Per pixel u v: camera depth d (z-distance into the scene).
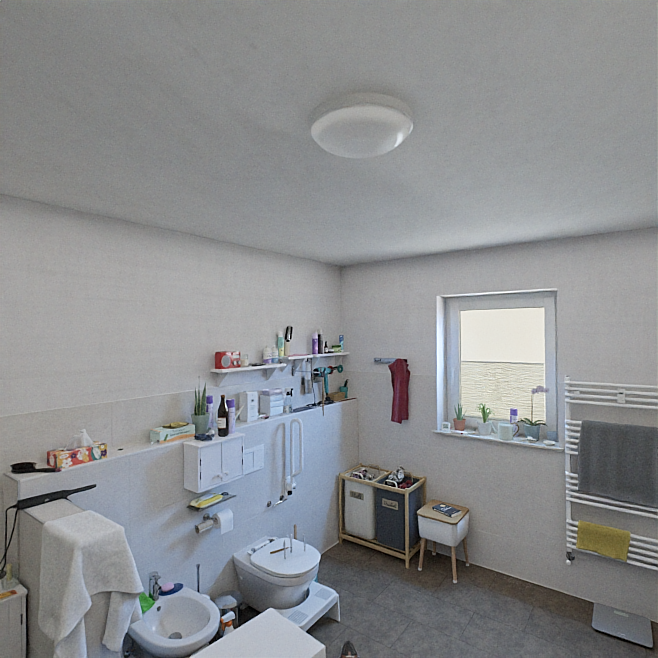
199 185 1.835
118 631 1.513
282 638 1.291
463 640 2.498
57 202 2.051
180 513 2.431
